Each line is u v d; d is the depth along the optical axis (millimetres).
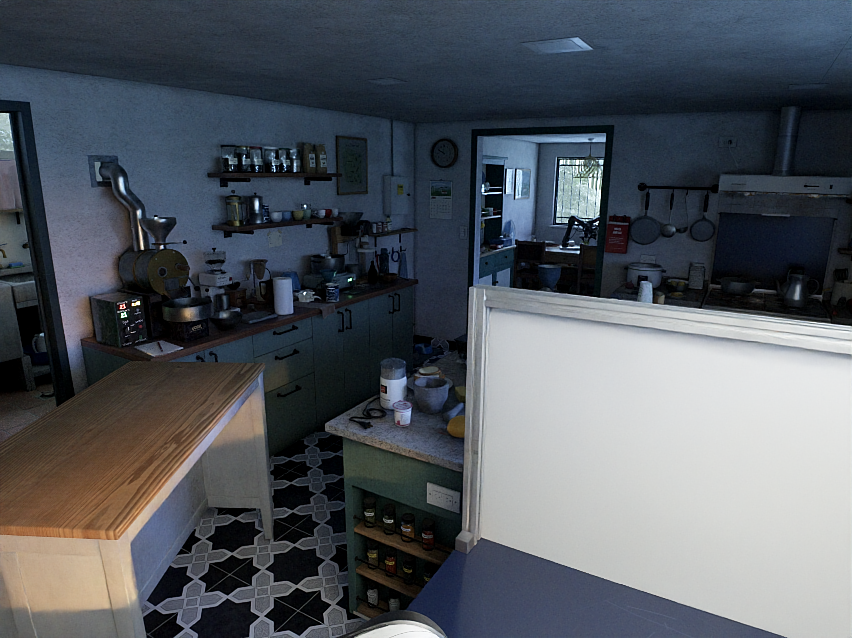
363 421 1877
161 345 2722
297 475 3270
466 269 5352
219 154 3427
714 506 1134
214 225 3439
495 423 1352
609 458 1226
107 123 2799
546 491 1323
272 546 2634
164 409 1989
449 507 1740
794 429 1028
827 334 935
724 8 1570
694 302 3808
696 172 4165
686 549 1183
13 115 2483
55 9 1599
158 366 2435
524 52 2220
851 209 3718
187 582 2383
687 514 1166
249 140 3614
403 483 1826
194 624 2154
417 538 1943
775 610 1116
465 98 3584
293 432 3537
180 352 2666
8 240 4704
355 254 4773
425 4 1602
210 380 2276
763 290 4022
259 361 3197
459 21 1779
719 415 1091
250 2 1578
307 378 3584
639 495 1210
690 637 1123
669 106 3794
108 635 1404
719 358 1068
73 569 1352
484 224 6941
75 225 2736
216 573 2443
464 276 5380
